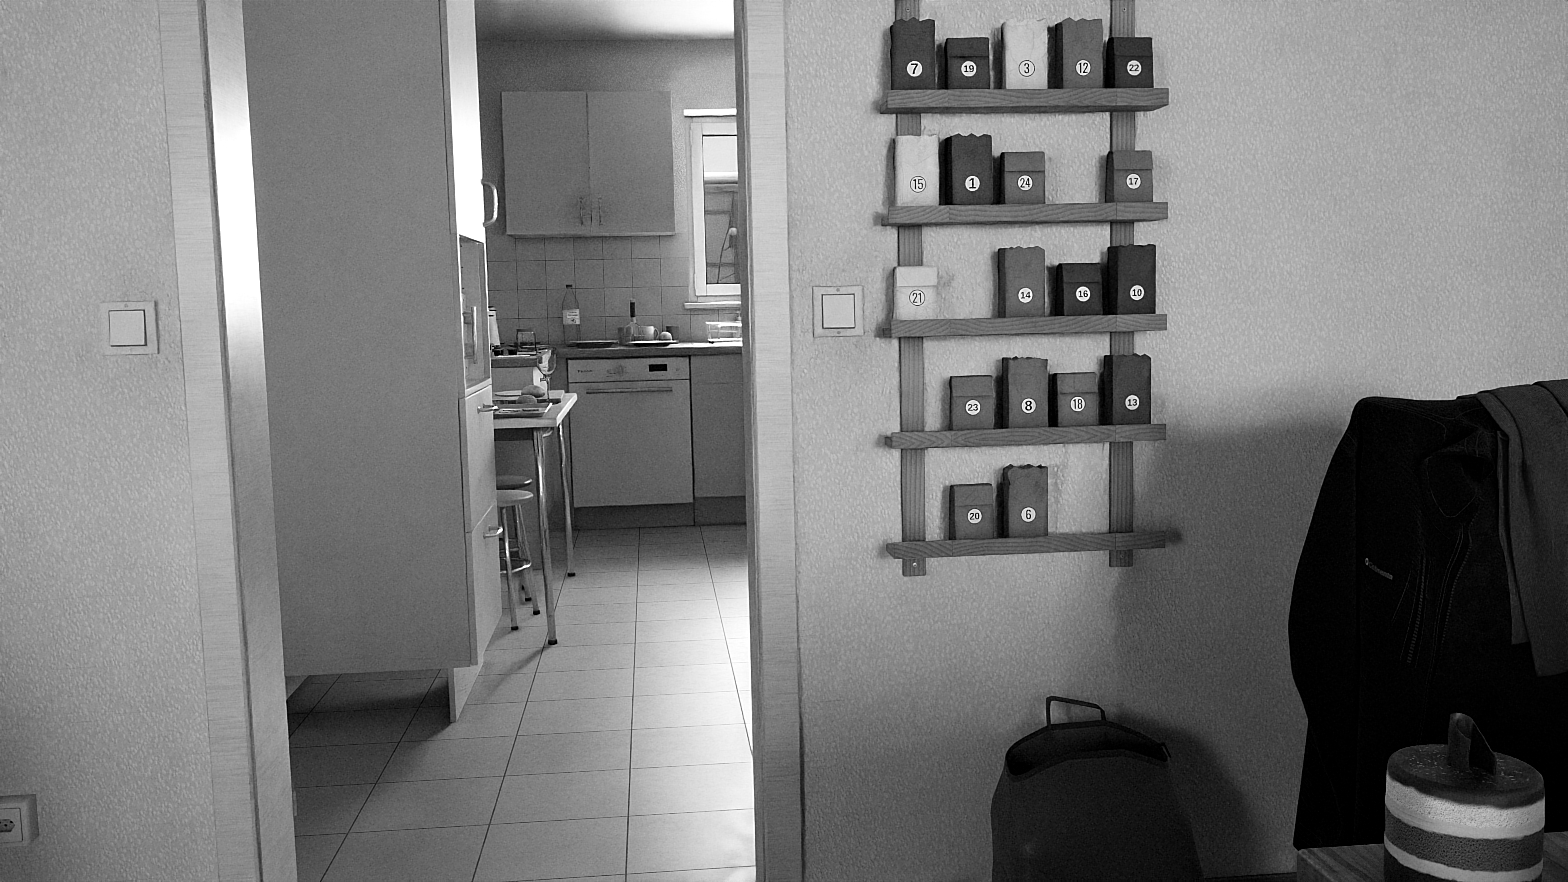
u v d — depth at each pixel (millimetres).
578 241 7000
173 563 2193
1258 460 2365
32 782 2206
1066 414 2256
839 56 2219
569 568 5516
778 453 2261
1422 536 1690
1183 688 2395
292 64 3407
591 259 7016
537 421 4308
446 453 3546
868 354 2275
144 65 2110
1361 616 1713
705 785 3106
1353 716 1713
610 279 7036
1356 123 2321
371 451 3525
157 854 2239
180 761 2227
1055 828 2099
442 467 3548
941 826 2375
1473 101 2338
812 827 2350
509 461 5628
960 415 2237
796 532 2294
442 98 3453
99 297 2139
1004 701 2363
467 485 3562
